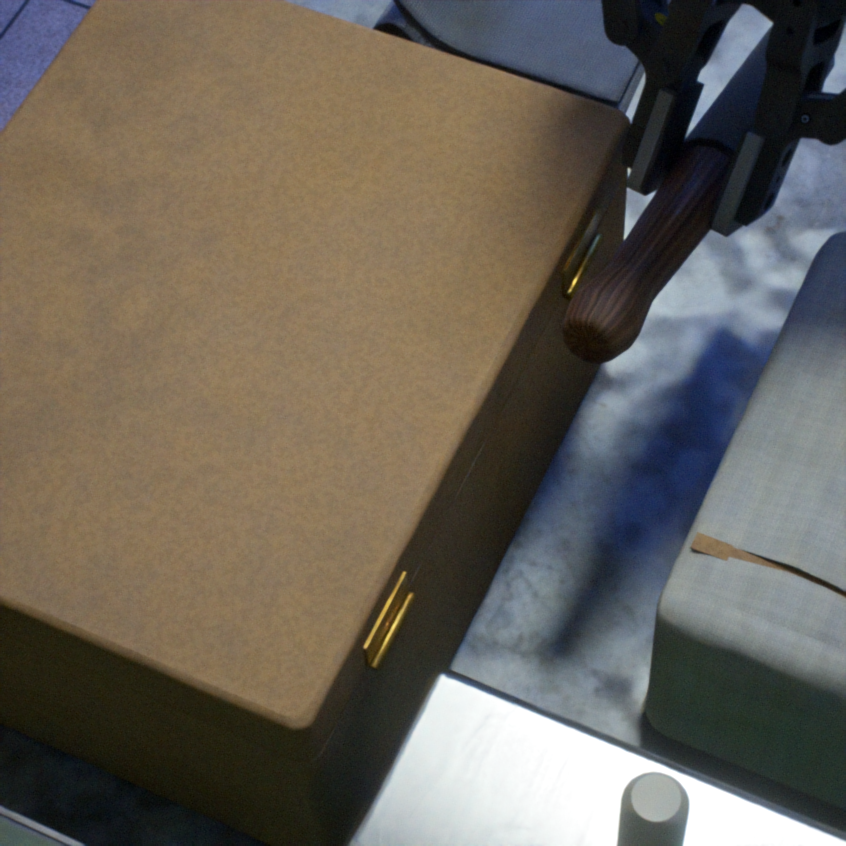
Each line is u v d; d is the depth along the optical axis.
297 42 0.712
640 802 0.456
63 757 0.716
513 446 0.695
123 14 0.724
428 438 0.625
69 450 0.630
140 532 0.613
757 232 0.819
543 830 0.579
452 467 0.626
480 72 0.701
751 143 0.639
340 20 0.717
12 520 0.618
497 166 0.679
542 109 0.691
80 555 0.610
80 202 0.680
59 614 0.601
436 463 0.621
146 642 0.594
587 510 0.757
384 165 0.682
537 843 0.577
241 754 0.620
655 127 0.655
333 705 0.595
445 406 0.631
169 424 0.633
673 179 0.660
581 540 0.750
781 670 0.620
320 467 0.622
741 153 0.642
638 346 0.793
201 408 0.635
